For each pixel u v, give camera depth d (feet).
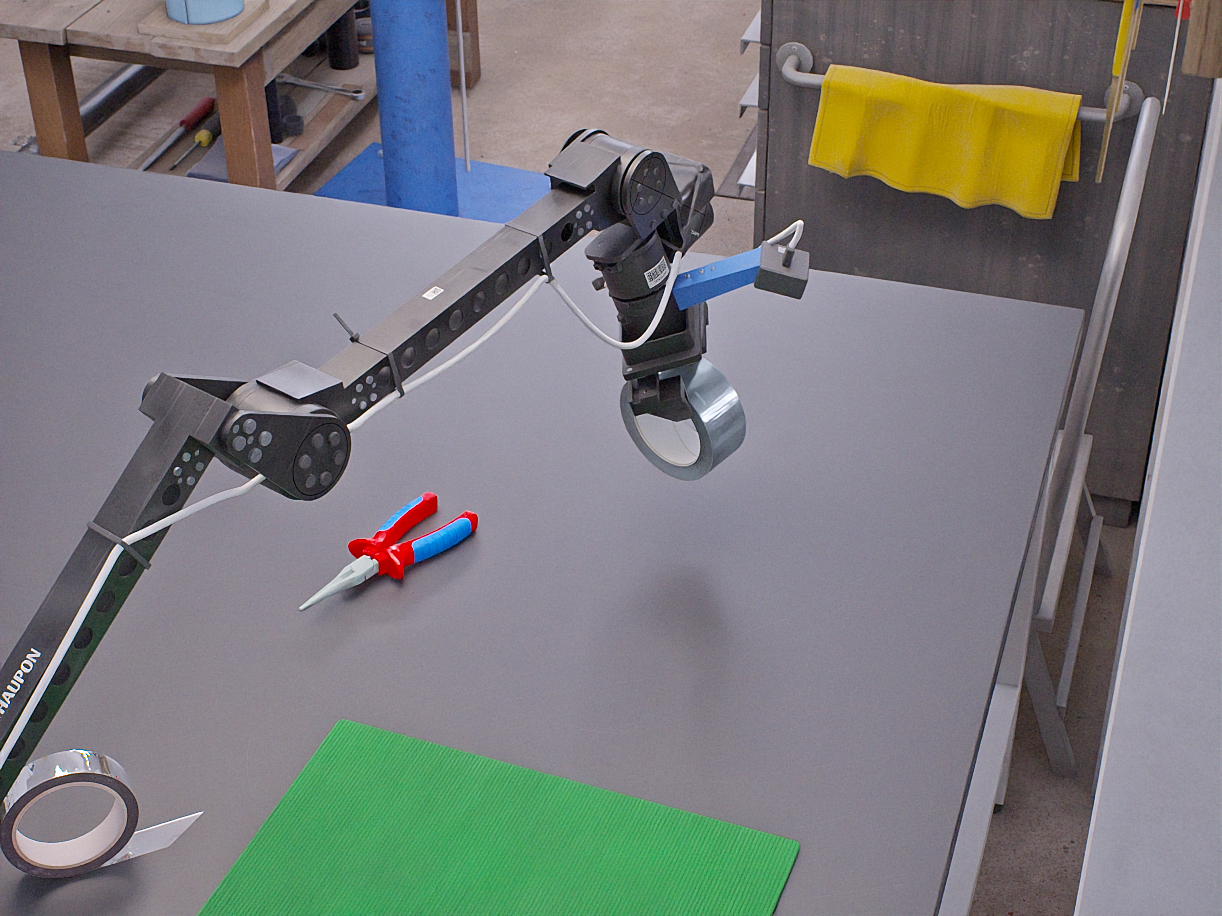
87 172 7.906
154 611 5.659
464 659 5.473
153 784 5.091
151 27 10.602
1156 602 2.840
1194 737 2.955
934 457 6.232
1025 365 6.662
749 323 6.904
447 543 5.847
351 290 7.123
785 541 5.890
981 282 9.228
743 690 5.356
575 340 6.827
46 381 6.655
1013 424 6.377
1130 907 3.186
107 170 7.918
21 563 5.848
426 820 4.956
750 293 7.071
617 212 5.298
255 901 4.745
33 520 6.020
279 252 7.356
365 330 6.897
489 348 6.791
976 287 9.251
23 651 4.187
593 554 5.850
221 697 5.358
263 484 4.531
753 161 9.638
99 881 4.821
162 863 4.867
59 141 11.396
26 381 6.656
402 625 5.595
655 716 5.276
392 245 7.389
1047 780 8.368
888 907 4.723
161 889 4.798
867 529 5.933
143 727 5.265
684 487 6.118
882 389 6.553
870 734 5.210
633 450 6.284
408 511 5.925
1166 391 7.121
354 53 13.128
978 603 5.644
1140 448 9.461
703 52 14.519
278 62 11.096
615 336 6.845
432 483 6.151
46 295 7.120
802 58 8.821
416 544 5.784
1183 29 8.275
